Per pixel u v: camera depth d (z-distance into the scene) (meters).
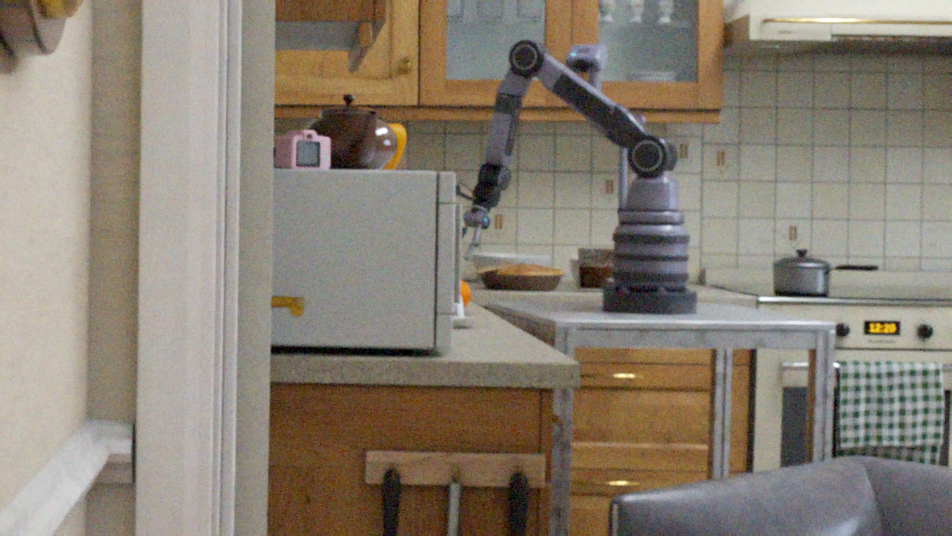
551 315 3.330
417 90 4.534
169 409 1.428
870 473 2.602
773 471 2.510
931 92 4.645
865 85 4.671
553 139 4.792
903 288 4.612
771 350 4.143
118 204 1.451
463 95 4.518
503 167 3.646
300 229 2.457
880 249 4.672
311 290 2.456
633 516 2.286
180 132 1.424
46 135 1.187
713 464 3.741
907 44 4.314
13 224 1.052
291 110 4.602
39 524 1.066
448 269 2.430
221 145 1.439
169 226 1.426
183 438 1.428
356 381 2.415
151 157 1.426
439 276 2.431
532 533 2.395
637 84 4.455
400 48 4.538
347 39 2.703
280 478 2.442
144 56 1.425
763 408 4.147
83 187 1.403
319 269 2.454
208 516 1.435
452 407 2.408
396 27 4.538
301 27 2.527
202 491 1.434
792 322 3.188
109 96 1.451
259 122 1.569
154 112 1.425
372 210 2.443
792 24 4.238
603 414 4.230
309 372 2.424
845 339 4.121
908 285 4.616
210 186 1.429
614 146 4.769
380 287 2.443
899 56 4.618
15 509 1.044
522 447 2.395
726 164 4.727
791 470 2.527
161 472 1.430
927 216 4.653
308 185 2.455
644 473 4.217
